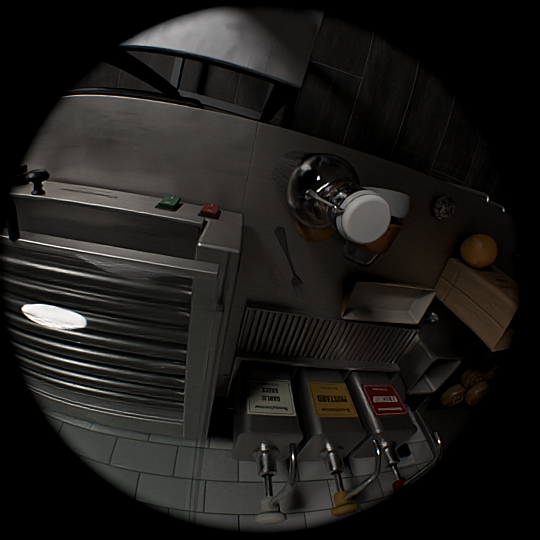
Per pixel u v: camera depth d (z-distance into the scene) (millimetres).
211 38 310
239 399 479
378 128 1164
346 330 524
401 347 572
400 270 472
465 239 429
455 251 459
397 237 435
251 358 521
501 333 325
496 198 1376
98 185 356
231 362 572
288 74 343
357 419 459
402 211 320
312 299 493
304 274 462
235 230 300
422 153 1232
